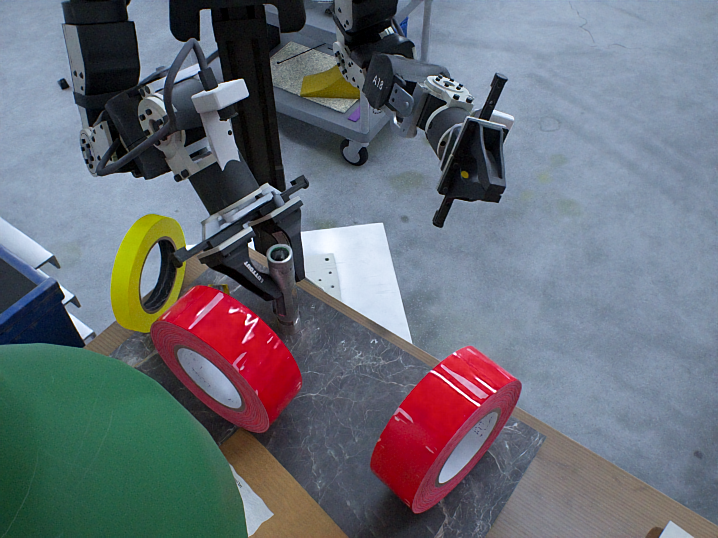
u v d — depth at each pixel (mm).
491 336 1836
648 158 2279
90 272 1986
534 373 1763
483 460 660
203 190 658
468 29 2776
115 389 201
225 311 597
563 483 646
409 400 549
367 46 917
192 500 190
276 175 1001
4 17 2858
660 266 1985
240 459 658
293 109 2189
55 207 2154
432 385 550
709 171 2237
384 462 561
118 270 669
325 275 1346
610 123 2395
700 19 2811
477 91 2516
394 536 615
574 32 2757
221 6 762
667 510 630
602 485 645
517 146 2322
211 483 200
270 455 660
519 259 2006
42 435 163
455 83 817
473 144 698
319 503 635
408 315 1882
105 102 800
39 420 165
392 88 839
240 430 666
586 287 1939
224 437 677
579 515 627
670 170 2241
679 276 1961
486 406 554
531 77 2568
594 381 1747
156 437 195
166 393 220
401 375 720
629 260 2000
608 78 2561
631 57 2645
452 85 814
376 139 2350
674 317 1871
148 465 185
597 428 1665
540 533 617
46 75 2598
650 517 626
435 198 2167
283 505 630
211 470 204
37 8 2901
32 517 152
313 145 2332
